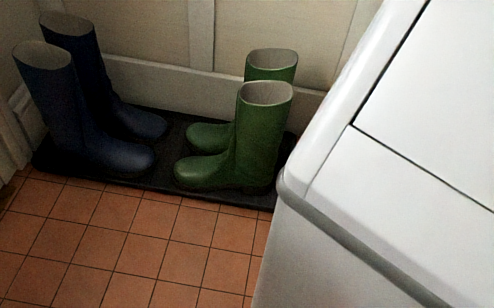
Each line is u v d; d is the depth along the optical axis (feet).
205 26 3.704
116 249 3.538
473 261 1.272
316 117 1.496
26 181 3.866
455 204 1.291
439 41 1.304
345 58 3.742
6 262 3.380
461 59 1.279
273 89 3.274
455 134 1.289
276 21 3.591
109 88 3.946
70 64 3.177
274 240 1.904
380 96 1.380
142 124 4.164
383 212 1.380
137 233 3.648
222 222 3.795
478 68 1.261
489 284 1.255
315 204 1.525
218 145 4.108
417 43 1.331
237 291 3.413
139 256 3.519
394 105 1.362
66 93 3.293
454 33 1.287
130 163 3.888
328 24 3.540
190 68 4.097
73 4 3.765
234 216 3.846
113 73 4.245
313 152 1.477
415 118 1.336
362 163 1.407
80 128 3.622
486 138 1.254
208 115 4.508
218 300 3.353
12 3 3.458
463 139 1.280
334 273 1.719
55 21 3.532
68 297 3.256
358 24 3.469
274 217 1.819
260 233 3.763
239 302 3.359
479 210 1.264
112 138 3.918
